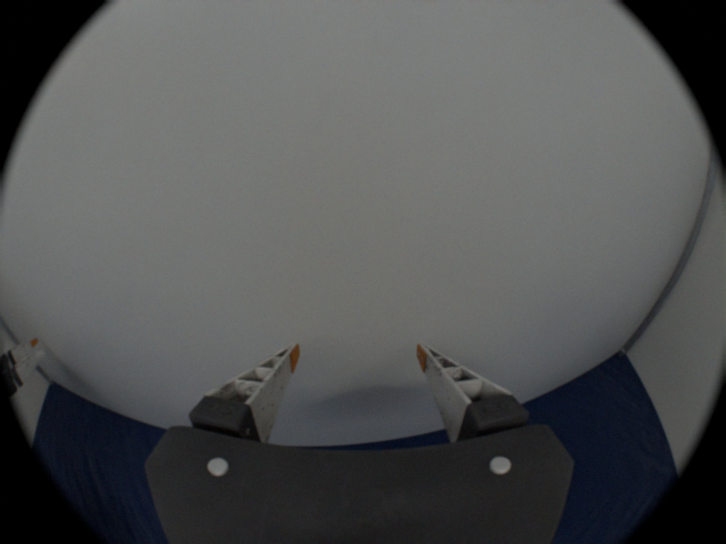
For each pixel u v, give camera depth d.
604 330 0.252
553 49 0.055
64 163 0.050
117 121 0.055
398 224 0.111
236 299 0.127
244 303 0.130
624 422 0.248
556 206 0.111
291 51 0.060
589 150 0.088
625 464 0.171
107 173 0.067
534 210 0.112
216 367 0.169
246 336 0.148
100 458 0.191
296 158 0.087
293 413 0.235
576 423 0.301
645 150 0.080
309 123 0.079
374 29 0.057
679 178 0.089
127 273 0.105
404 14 0.053
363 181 0.097
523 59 0.062
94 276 0.100
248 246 0.108
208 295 0.123
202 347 0.152
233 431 0.060
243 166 0.085
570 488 0.199
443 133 0.086
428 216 0.110
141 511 0.149
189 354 0.157
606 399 0.314
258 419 0.076
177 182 0.083
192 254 0.106
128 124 0.058
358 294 0.135
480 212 0.111
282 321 0.142
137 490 0.183
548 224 0.119
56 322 0.119
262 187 0.092
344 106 0.077
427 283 0.136
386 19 0.055
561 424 0.311
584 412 0.312
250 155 0.083
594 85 0.061
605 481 0.170
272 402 0.094
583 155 0.090
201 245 0.104
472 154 0.092
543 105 0.075
